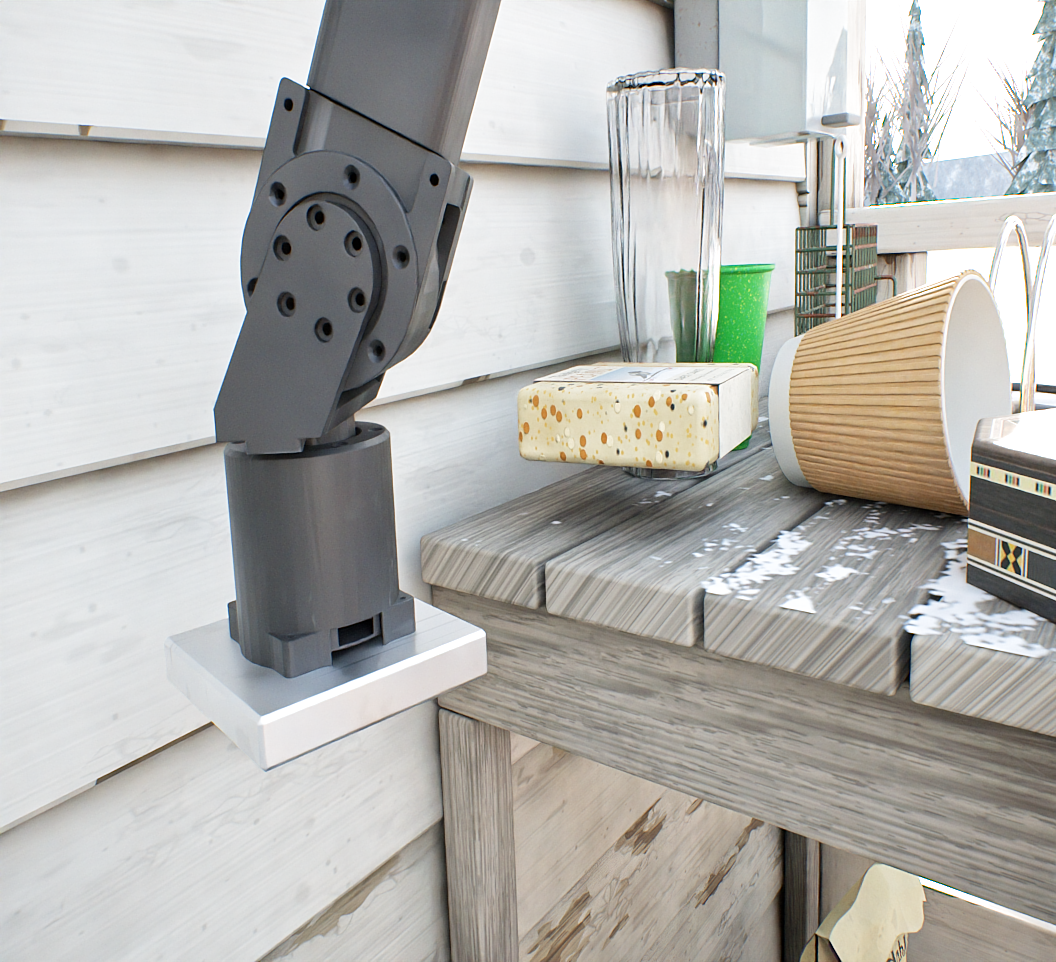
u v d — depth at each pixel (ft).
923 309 1.563
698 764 1.474
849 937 2.732
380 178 0.951
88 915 1.305
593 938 2.440
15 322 1.177
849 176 3.458
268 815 1.549
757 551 1.555
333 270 0.938
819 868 3.739
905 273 3.203
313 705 0.964
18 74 1.146
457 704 1.807
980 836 1.212
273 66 1.453
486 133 1.870
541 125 2.020
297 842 1.596
